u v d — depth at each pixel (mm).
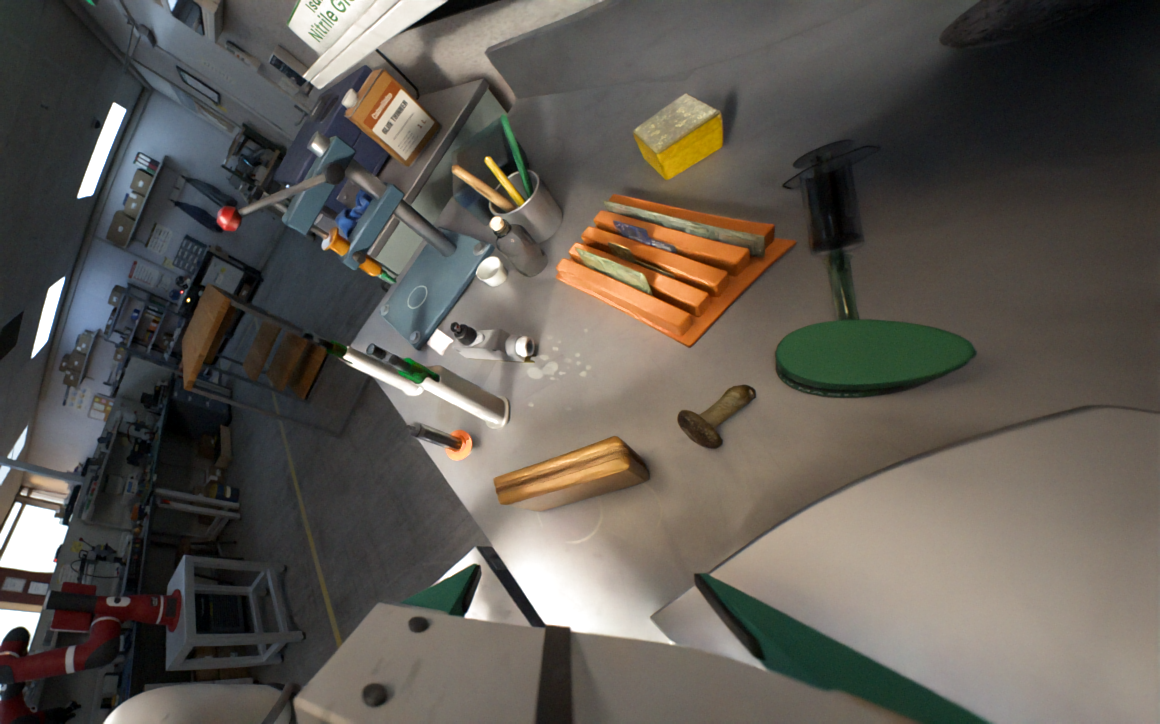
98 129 3166
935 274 170
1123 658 97
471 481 386
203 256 4696
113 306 4787
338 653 85
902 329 154
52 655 1146
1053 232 160
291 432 2618
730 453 203
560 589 266
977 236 168
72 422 5913
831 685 62
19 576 4893
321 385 2497
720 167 260
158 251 4895
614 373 296
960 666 104
